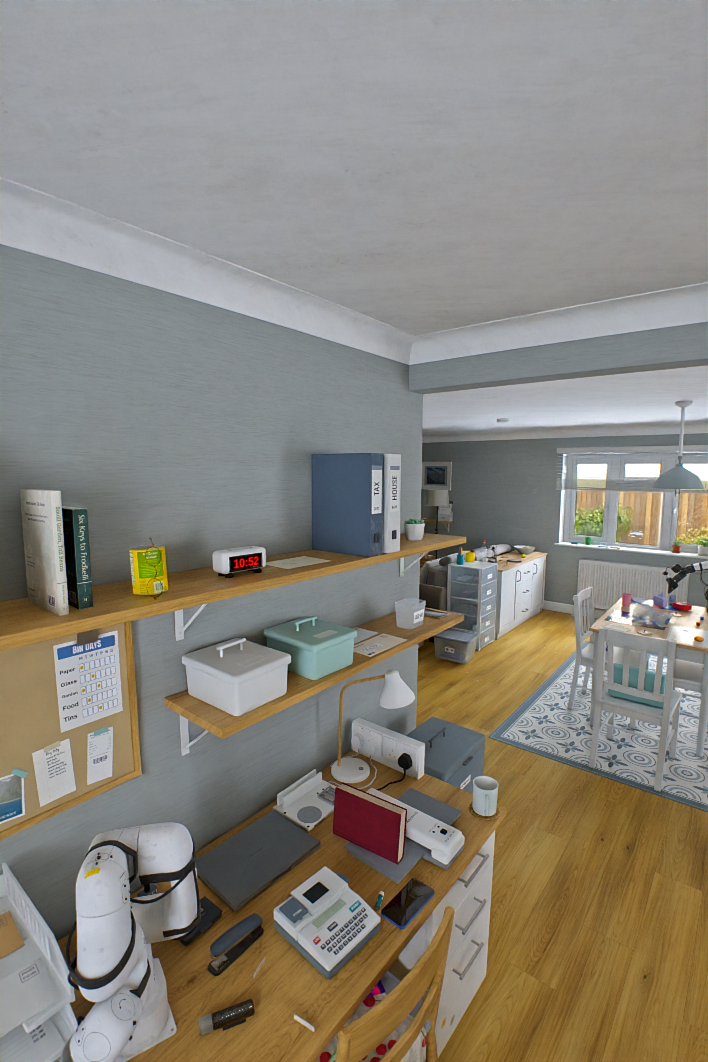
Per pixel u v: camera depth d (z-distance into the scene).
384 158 0.850
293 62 0.640
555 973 1.773
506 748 3.316
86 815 1.192
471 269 1.329
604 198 0.963
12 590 1.036
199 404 1.353
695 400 3.616
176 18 0.569
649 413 4.449
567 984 1.731
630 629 3.476
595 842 2.440
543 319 1.710
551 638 5.544
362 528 1.586
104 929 0.730
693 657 3.157
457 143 0.807
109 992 0.718
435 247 1.199
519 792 2.848
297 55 0.629
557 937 1.922
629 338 1.590
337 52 0.624
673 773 3.000
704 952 1.831
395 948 1.131
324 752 1.887
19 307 1.003
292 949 1.128
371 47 0.616
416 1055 1.162
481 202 0.990
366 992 1.040
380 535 1.618
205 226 1.093
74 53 0.616
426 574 5.720
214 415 1.393
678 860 2.304
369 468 1.548
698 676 3.360
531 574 6.134
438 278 1.395
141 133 0.778
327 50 0.621
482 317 1.746
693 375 2.700
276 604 1.635
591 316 1.627
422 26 0.583
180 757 1.391
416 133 0.783
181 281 1.268
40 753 1.089
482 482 7.162
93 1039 0.705
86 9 0.552
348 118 0.750
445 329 1.900
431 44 0.610
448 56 0.628
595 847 2.406
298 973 1.070
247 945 1.128
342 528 1.638
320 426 1.731
